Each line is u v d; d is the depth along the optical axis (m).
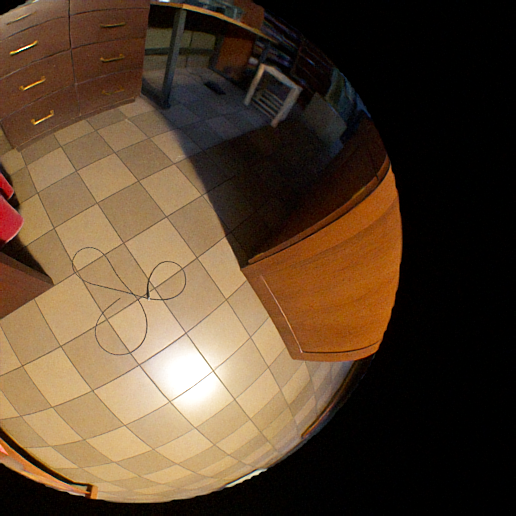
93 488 0.237
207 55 1.254
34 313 0.647
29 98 0.622
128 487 0.306
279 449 0.325
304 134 1.210
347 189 0.289
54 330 0.634
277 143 1.065
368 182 0.155
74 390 0.562
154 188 0.846
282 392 0.559
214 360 0.630
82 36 0.466
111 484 0.317
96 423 0.516
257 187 0.900
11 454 0.228
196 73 1.314
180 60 1.239
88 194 0.817
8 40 0.276
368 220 0.184
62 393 0.552
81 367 0.597
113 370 0.603
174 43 0.614
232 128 1.047
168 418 0.540
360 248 0.228
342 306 0.315
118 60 0.682
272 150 1.026
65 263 0.718
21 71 0.473
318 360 0.439
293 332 0.573
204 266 0.748
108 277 0.713
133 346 0.638
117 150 0.906
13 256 0.709
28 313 0.644
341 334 0.317
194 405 0.563
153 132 0.965
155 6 0.581
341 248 0.293
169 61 0.736
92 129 0.951
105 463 0.418
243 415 0.532
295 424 0.434
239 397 0.569
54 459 0.382
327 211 0.331
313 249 0.385
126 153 0.903
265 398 0.557
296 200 0.907
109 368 0.605
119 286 0.705
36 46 0.400
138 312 0.679
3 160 0.865
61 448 0.432
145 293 0.703
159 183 0.856
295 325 0.552
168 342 0.649
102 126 0.962
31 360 0.584
